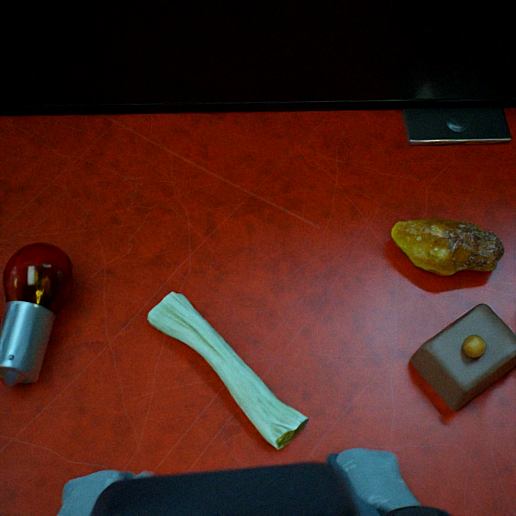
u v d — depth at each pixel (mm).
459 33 341
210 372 316
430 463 306
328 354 322
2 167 349
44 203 343
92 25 322
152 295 328
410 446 309
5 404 305
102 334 319
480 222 354
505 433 314
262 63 346
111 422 304
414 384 320
